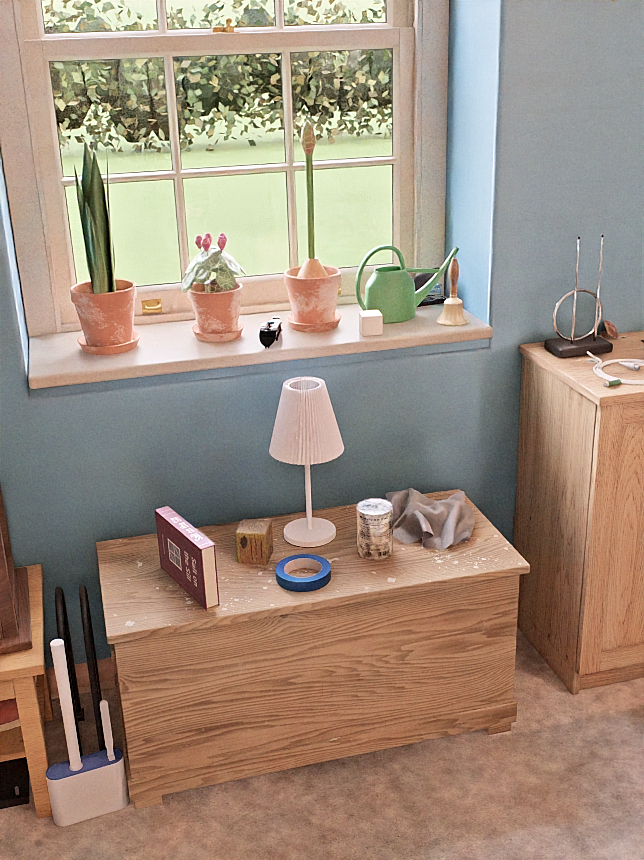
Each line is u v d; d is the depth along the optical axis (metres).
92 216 2.241
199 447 2.394
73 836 2.107
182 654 2.061
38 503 2.339
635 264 2.521
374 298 2.477
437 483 2.604
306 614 2.105
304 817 2.138
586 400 2.236
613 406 2.187
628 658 2.471
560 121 2.331
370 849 2.051
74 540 2.397
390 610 2.157
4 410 2.239
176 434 2.366
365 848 2.054
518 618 2.761
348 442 2.493
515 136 2.316
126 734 2.097
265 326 2.356
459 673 2.271
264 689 2.147
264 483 2.474
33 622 2.135
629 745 2.318
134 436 2.341
